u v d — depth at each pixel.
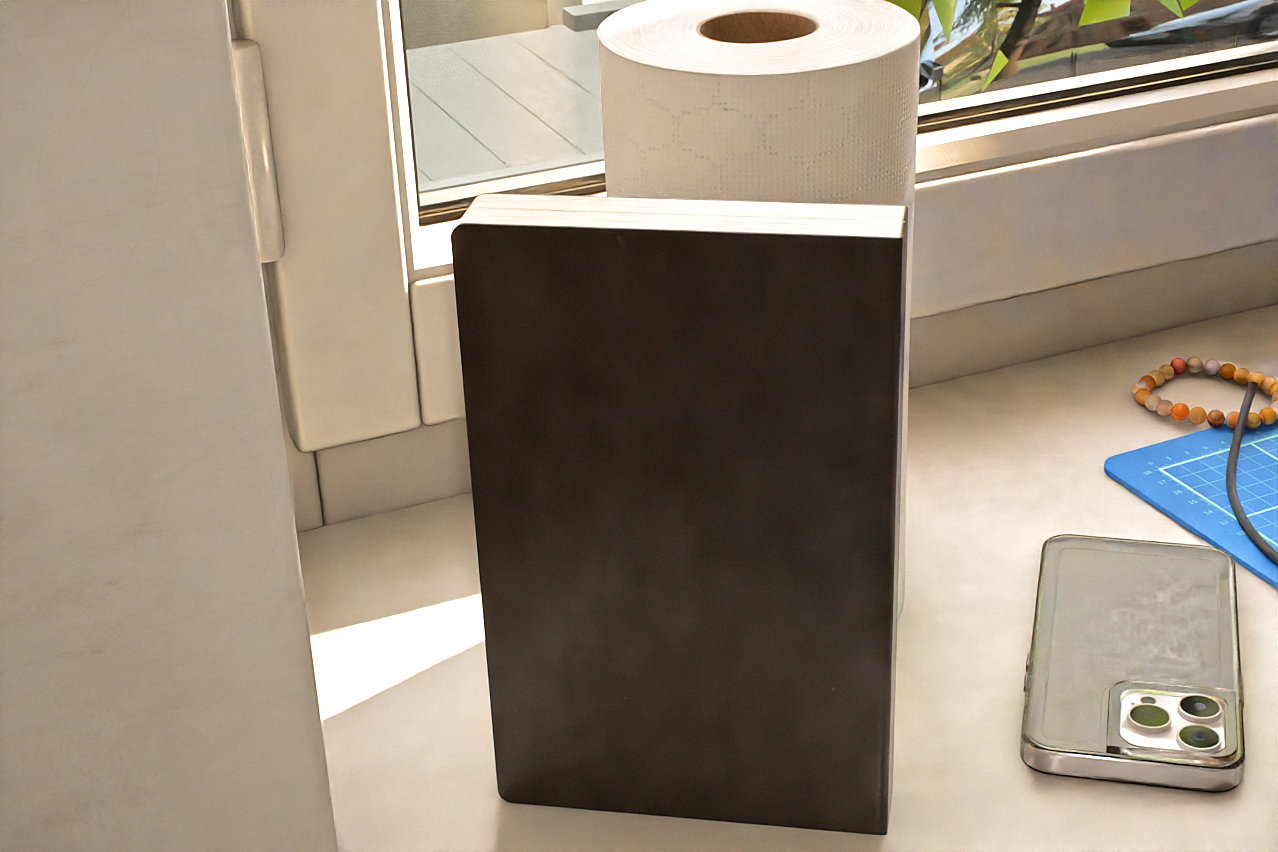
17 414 0.530
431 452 0.864
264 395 0.557
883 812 0.649
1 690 0.561
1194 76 0.959
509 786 0.673
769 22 0.703
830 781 0.647
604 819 0.667
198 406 0.550
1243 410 0.887
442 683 0.742
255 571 0.578
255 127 0.739
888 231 0.562
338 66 0.753
